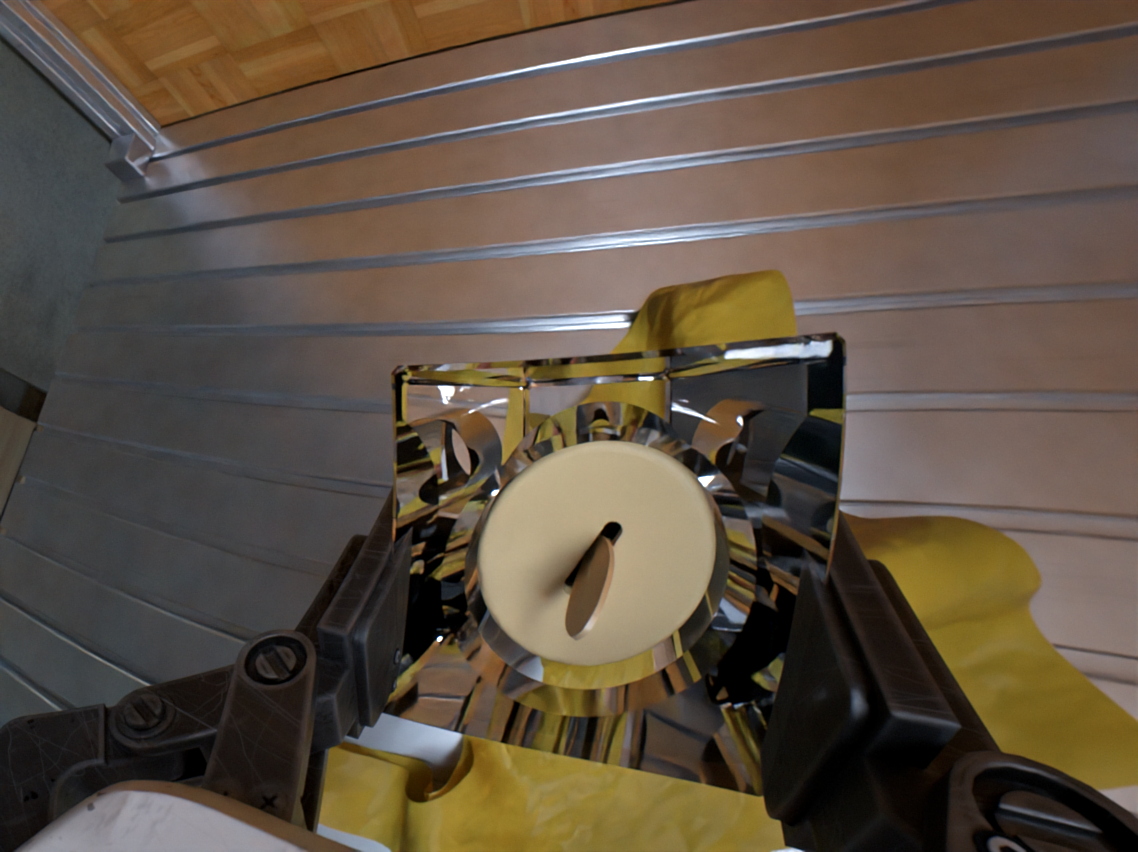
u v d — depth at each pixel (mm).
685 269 187
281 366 376
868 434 79
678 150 208
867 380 85
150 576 356
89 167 1700
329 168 431
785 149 148
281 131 495
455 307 299
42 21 533
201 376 423
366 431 305
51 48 532
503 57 343
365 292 354
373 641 61
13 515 484
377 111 420
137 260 551
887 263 87
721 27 192
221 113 574
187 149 589
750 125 167
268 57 491
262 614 287
